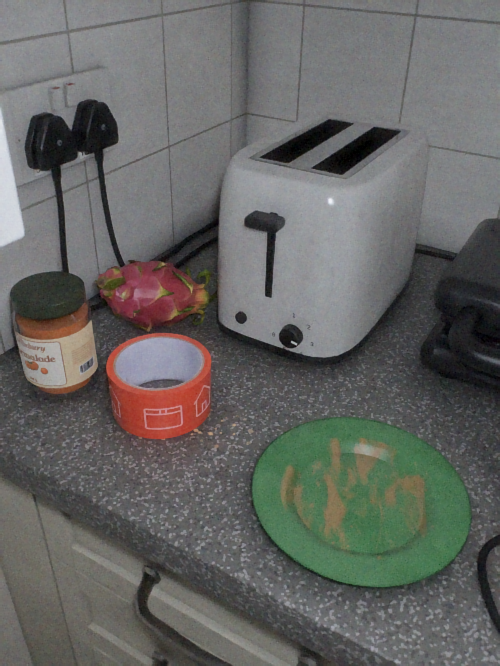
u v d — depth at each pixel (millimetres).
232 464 531
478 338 599
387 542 461
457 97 773
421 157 666
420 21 754
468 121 780
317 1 804
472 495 508
